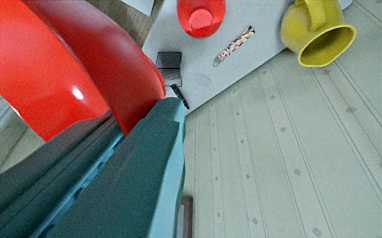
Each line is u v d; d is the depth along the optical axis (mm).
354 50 298
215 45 409
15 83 94
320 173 280
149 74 64
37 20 77
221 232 412
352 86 283
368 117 253
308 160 302
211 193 487
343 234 234
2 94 91
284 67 416
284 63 420
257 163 390
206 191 509
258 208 352
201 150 606
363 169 239
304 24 268
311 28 250
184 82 550
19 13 71
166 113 52
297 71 381
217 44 406
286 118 366
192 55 440
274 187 338
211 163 533
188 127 757
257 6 321
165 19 348
